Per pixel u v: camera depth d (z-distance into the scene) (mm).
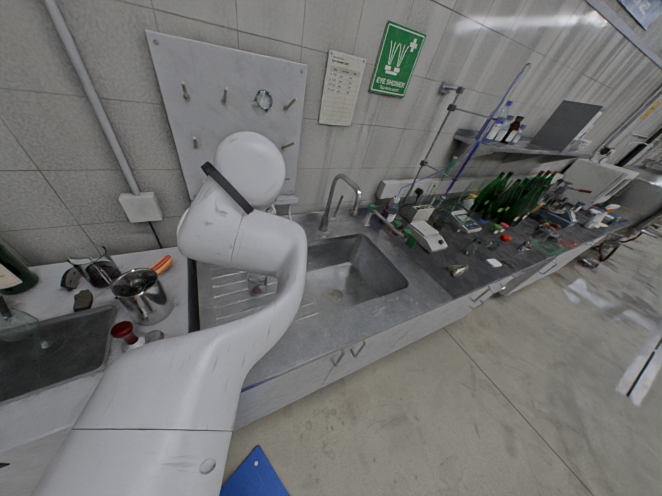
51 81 515
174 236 918
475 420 1361
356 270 1284
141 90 588
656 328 2315
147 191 759
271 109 730
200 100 637
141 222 823
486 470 1184
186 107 634
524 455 1265
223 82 631
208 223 201
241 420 959
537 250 1355
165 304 650
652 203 2353
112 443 91
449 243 1243
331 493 1025
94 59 520
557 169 2158
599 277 2913
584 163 2071
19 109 524
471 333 1864
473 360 1673
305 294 796
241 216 214
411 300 862
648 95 1892
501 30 907
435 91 972
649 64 1561
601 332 2133
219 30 573
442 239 1171
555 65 1175
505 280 1434
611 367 1837
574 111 1295
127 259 818
